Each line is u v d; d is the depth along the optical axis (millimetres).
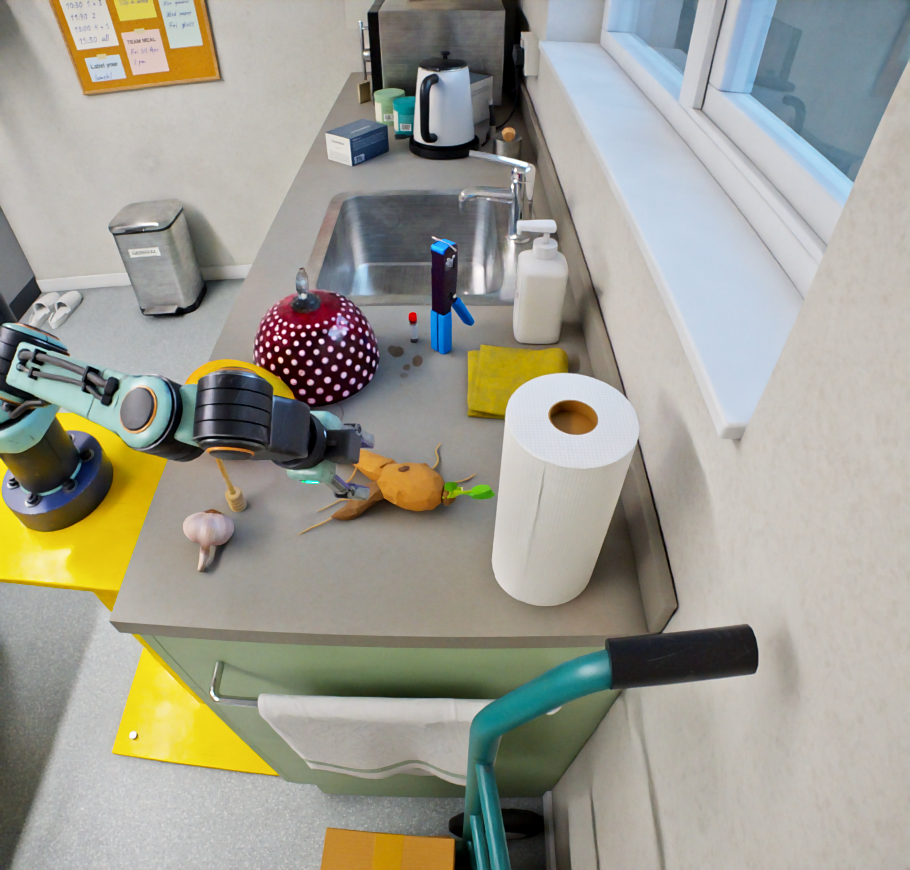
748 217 654
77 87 2037
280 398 401
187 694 1430
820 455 332
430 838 837
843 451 308
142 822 1227
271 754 1024
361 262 1380
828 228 521
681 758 528
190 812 1249
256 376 365
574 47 1240
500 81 1623
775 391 386
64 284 2714
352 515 696
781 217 579
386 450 778
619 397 512
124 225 2211
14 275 2526
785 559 370
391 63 1588
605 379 800
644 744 641
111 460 908
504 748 946
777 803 352
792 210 571
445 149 1404
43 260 2619
